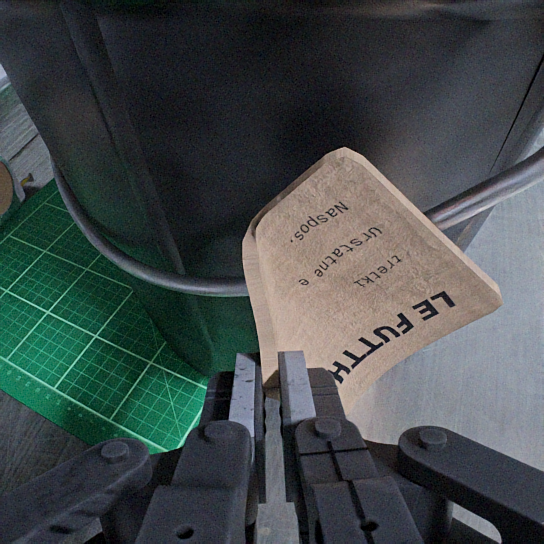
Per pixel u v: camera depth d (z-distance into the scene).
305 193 0.117
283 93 0.117
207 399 0.112
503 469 0.073
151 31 0.106
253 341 0.243
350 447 0.083
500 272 0.388
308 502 0.071
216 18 0.100
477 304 0.138
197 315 0.233
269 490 0.276
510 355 0.334
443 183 0.156
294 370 0.116
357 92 0.117
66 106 0.142
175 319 0.256
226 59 0.109
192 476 0.077
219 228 0.168
